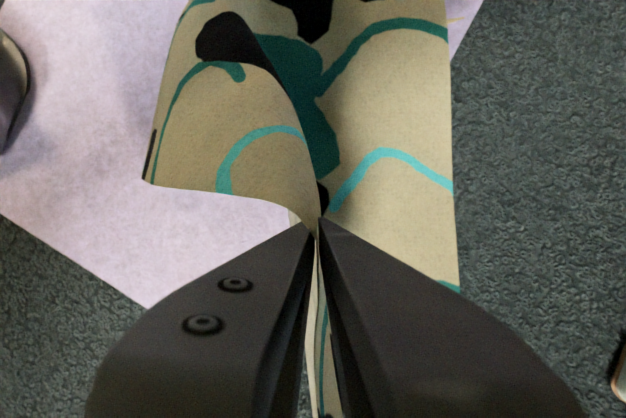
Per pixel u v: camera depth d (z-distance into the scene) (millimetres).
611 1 277
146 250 294
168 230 293
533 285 270
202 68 220
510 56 281
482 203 276
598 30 277
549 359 266
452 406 61
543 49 279
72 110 307
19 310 304
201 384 65
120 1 310
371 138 278
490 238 274
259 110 180
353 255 107
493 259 273
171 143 207
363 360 80
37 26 315
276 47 287
